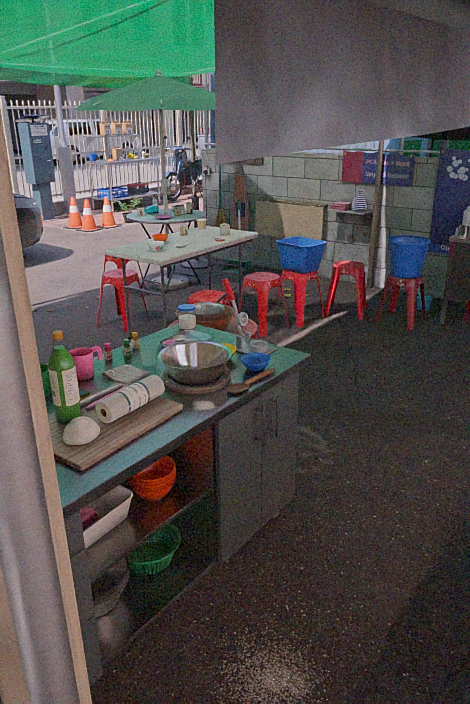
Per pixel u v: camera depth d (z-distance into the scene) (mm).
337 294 5826
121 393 1837
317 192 6102
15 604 531
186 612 2156
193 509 2218
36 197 9707
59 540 620
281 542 2500
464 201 5222
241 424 2115
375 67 614
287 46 489
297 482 2901
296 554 2432
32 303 5633
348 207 5843
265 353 2354
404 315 5220
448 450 3160
